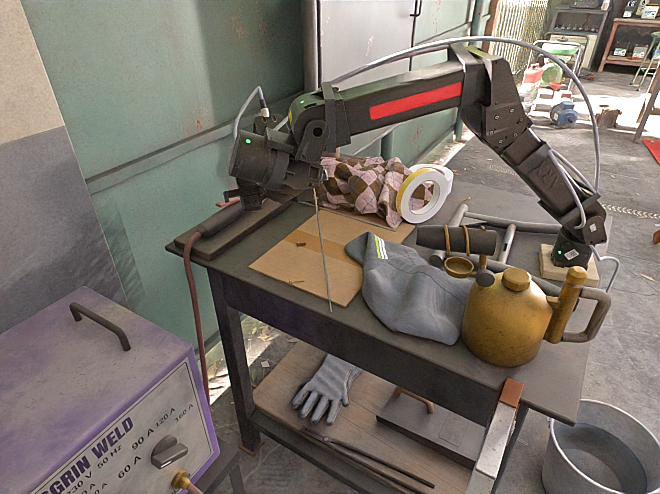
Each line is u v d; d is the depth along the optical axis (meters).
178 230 1.265
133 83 1.013
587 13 5.276
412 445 1.129
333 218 0.965
